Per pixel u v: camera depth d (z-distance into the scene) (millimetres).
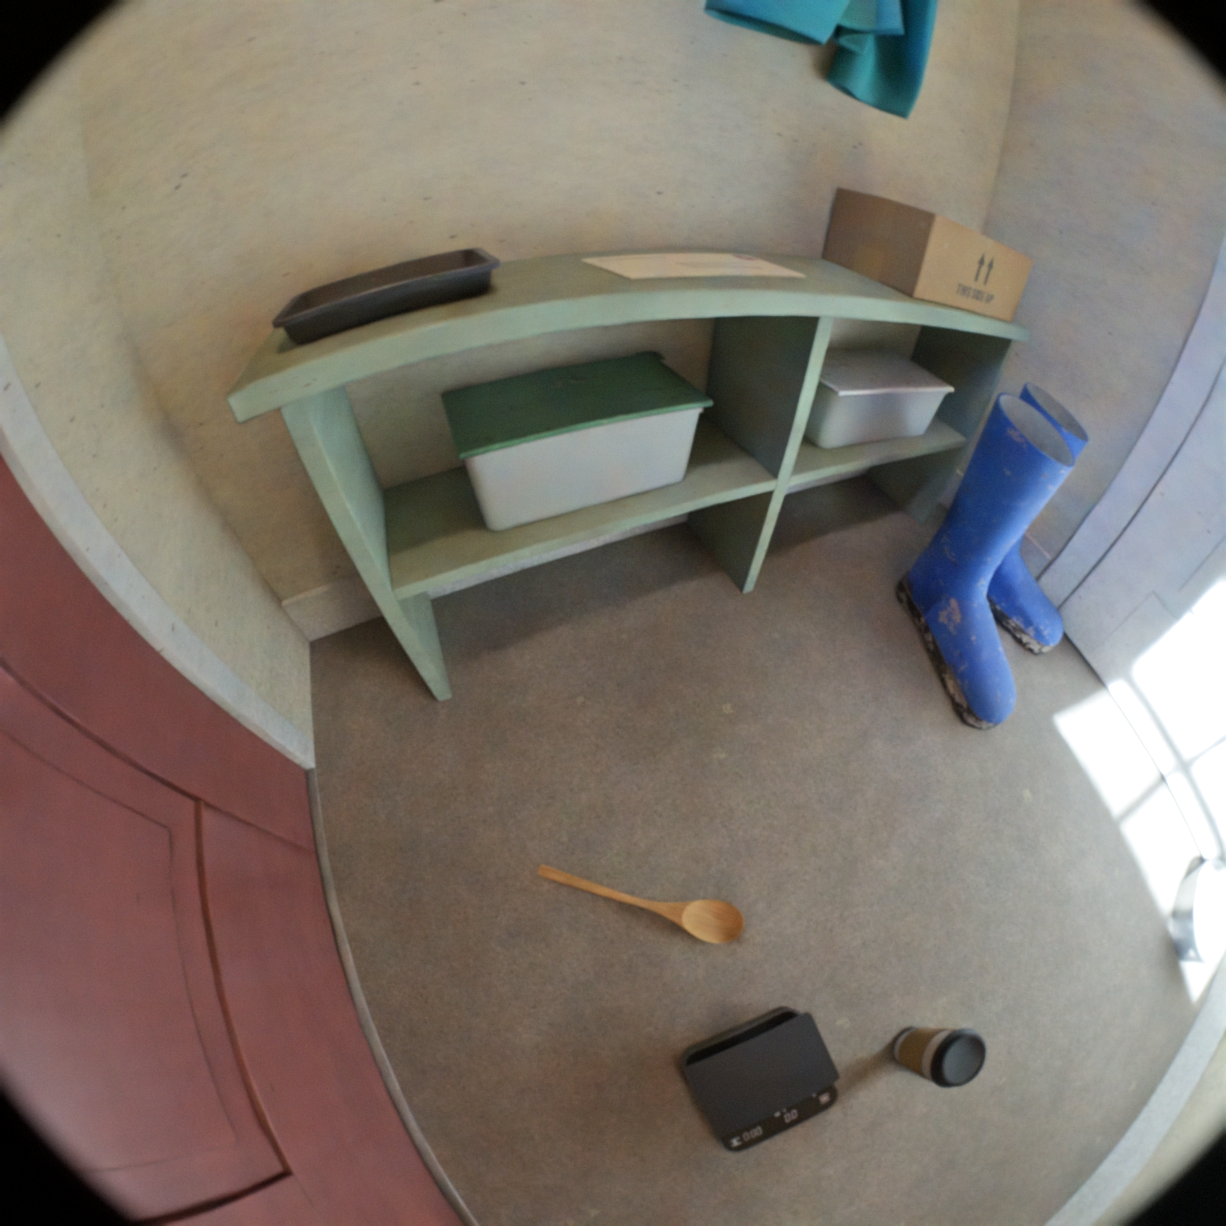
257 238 246
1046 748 520
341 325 250
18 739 98
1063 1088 188
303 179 228
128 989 96
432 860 443
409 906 407
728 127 328
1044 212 385
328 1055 228
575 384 441
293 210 245
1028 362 570
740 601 686
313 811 457
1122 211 254
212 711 327
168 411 304
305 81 152
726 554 700
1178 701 419
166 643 272
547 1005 354
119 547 225
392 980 351
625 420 405
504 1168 222
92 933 95
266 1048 171
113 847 148
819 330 379
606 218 383
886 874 436
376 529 409
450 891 423
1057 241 397
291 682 511
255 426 377
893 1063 290
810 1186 198
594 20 197
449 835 463
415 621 485
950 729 551
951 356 614
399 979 353
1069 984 293
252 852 304
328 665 591
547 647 627
